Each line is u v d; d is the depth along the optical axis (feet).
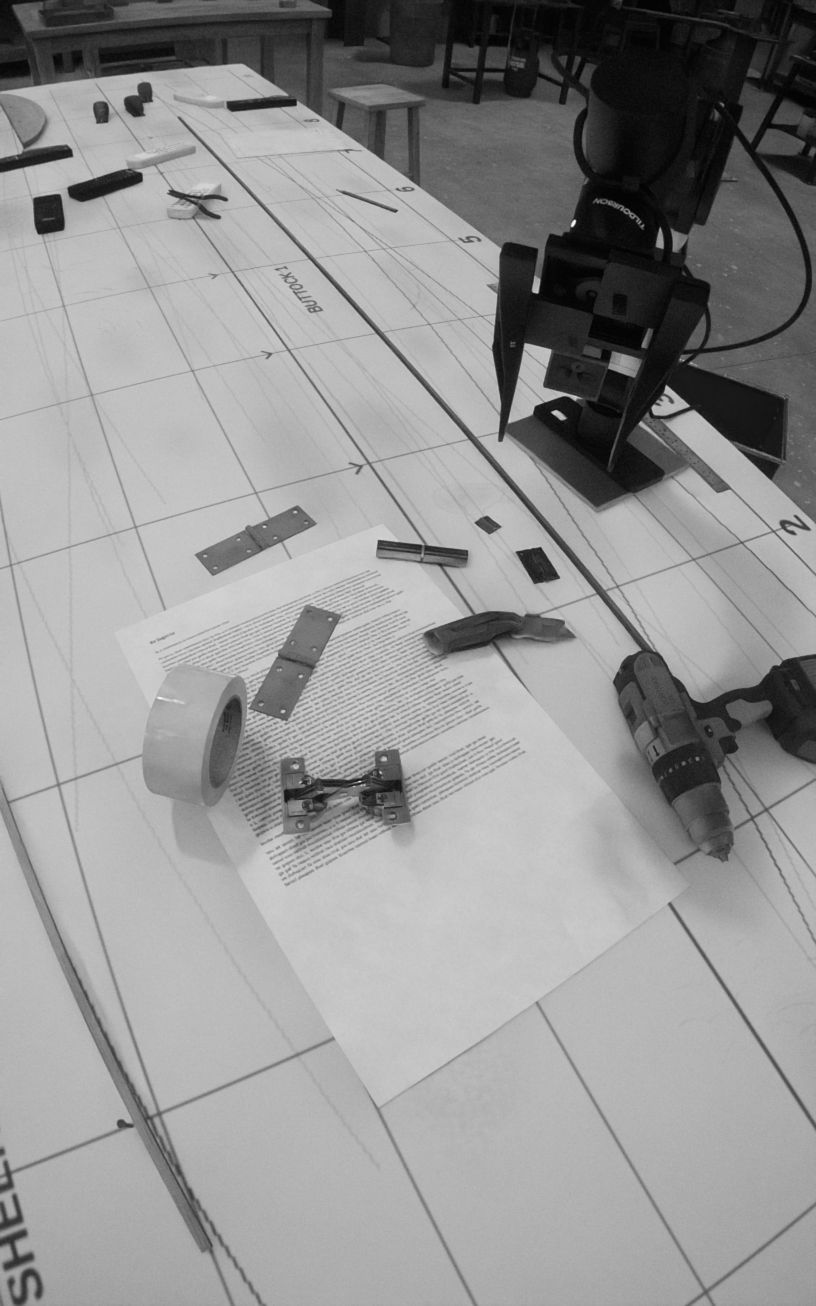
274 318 3.790
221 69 7.251
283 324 3.757
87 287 3.902
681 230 2.257
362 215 4.745
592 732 2.417
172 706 1.893
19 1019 1.716
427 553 2.762
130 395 3.287
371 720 2.360
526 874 2.099
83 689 2.330
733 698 2.381
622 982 1.936
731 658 2.662
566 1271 1.496
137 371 3.409
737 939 2.030
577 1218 1.570
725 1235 1.555
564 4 14.845
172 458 3.037
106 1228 1.459
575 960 1.958
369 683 2.443
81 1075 1.658
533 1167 1.637
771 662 2.670
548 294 1.522
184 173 5.085
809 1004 1.922
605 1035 1.846
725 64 17.961
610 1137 1.690
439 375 3.572
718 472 3.333
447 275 4.265
